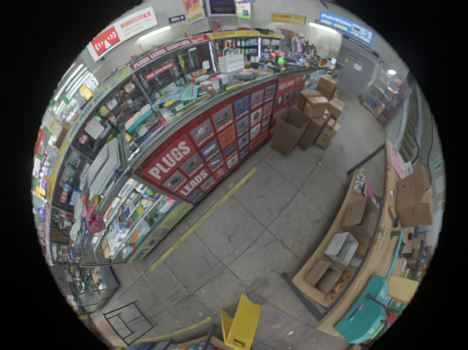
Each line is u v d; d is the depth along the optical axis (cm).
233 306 88.2
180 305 87.4
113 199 41.3
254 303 88.5
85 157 71.1
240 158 128.7
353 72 173.8
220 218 124.9
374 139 155.0
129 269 101.6
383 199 41.9
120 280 91.8
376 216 63.3
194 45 84.3
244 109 75.1
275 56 66.7
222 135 80.2
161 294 91.7
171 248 114.9
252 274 101.9
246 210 126.1
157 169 57.0
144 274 101.0
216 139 78.7
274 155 147.4
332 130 113.2
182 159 67.7
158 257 110.7
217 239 117.2
